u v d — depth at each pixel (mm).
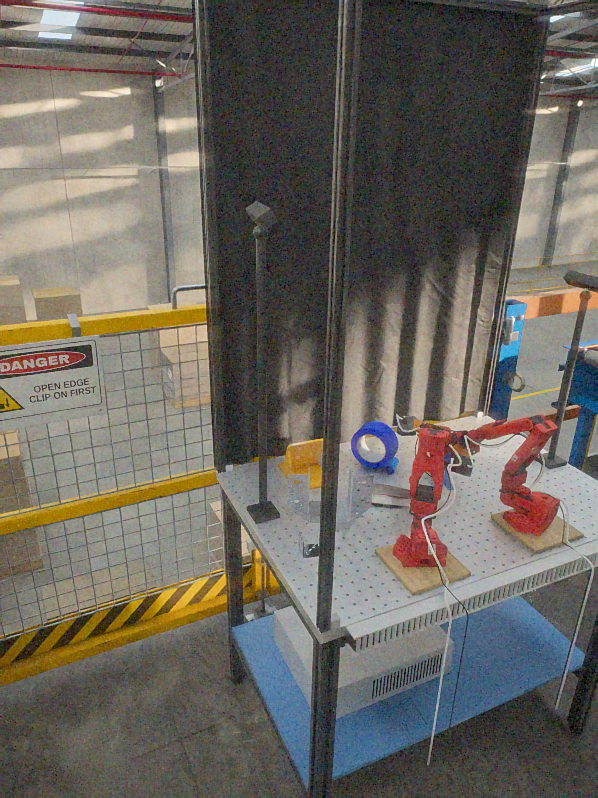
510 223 1637
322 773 1229
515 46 1473
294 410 1611
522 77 1511
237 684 1810
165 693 1777
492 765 1591
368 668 1461
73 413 1519
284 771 1567
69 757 1592
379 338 1631
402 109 1410
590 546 1290
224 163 1277
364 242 1510
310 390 1616
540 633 1710
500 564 1227
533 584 1222
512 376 2149
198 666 1868
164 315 1527
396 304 1621
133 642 1951
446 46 1398
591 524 1360
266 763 1586
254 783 1537
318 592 1030
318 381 1608
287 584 1170
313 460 1555
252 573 2021
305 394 1614
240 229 1354
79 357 1449
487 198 1611
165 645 1942
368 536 1305
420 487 1229
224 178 1288
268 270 1410
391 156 1440
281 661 1605
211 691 1786
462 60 1426
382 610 1104
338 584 1165
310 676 1441
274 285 1430
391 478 1524
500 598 1190
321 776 1232
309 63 1283
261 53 1226
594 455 2838
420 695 1515
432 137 1464
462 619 1754
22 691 1775
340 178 747
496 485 1502
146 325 1515
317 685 1137
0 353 1360
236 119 1263
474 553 1258
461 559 1240
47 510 1585
